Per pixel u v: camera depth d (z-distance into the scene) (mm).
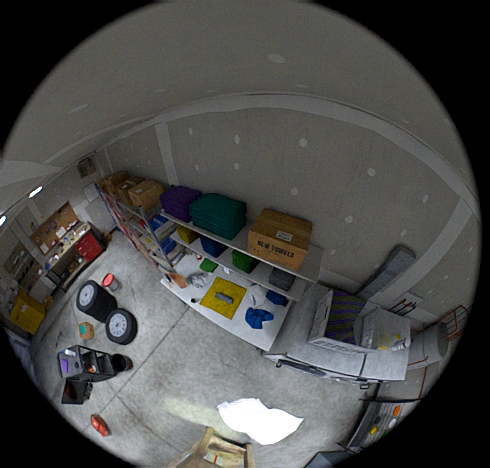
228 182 1070
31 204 1081
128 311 2117
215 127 805
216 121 770
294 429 690
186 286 1631
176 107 767
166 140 1080
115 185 1622
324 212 804
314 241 979
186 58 132
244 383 1389
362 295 905
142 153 1385
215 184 1151
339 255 914
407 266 515
